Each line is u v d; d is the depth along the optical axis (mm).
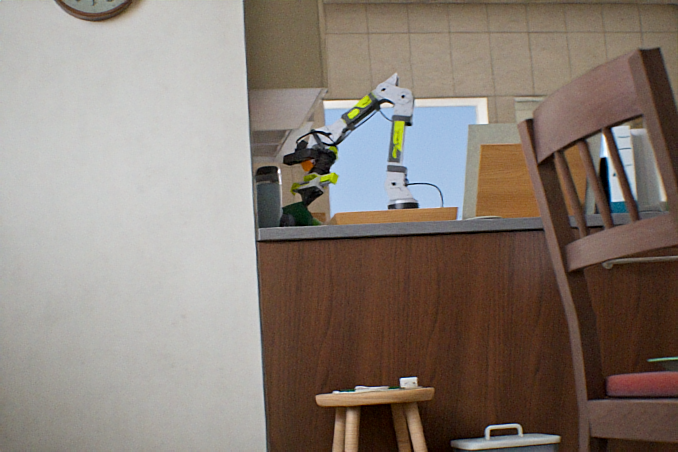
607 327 3108
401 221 3142
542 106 1791
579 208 1735
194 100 3018
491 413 3017
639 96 1501
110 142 2964
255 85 3674
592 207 3332
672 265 3169
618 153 1585
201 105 3019
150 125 2988
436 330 3028
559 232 1836
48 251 2894
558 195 1846
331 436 2939
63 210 2916
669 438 1554
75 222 2917
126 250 2927
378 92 3299
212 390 2907
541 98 6783
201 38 3048
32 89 2952
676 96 6890
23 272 2875
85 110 2966
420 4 6707
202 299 2940
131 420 2862
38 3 2990
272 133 5132
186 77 3024
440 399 3001
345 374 2970
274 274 2981
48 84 2961
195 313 2931
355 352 2983
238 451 2894
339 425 2849
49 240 2899
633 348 3111
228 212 2986
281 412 2927
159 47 3025
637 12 6936
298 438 2924
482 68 6708
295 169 6427
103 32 3006
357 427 2701
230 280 2959
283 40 3714
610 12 6905
